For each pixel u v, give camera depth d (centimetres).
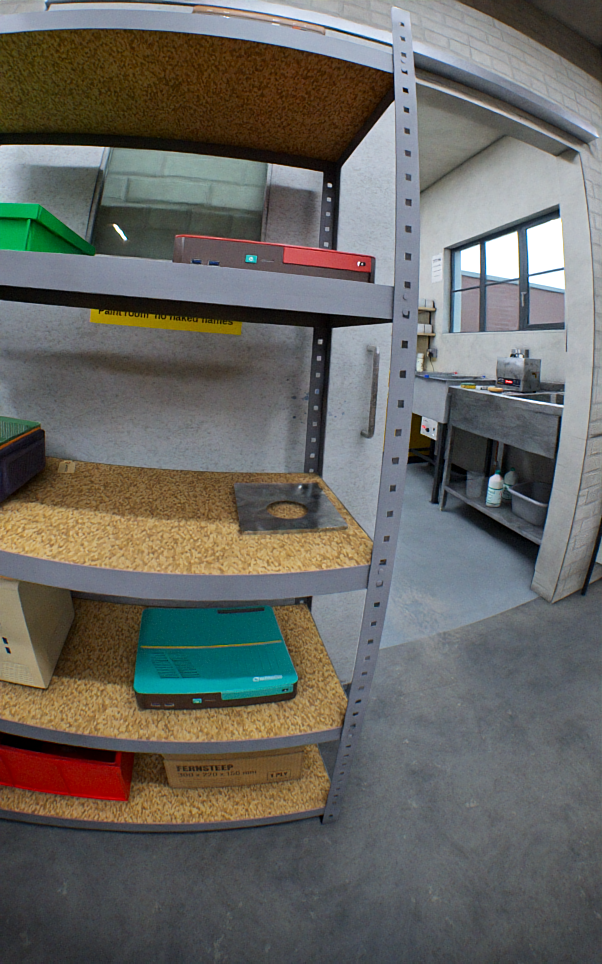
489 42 124.5
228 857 26.9
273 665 51.1
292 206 90.6
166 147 77.7
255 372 85.8
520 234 267.7
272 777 43.5
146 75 54.8
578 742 46.3
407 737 62.0
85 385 75.7
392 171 98.5
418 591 139.7
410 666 92.7
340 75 55.2
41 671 36.4
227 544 46.5
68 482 56.9
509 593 129.7
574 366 135.1
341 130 72.9
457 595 133.9
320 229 86.0
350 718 40.4
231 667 49.4
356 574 42.8
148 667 45.4
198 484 67.7
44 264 36.2
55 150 76.3
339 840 32.1
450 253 365.5
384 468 44.3
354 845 30.8
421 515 224.6
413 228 47.5
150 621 58.3
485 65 122.0
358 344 92.5
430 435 262.2
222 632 59.1
